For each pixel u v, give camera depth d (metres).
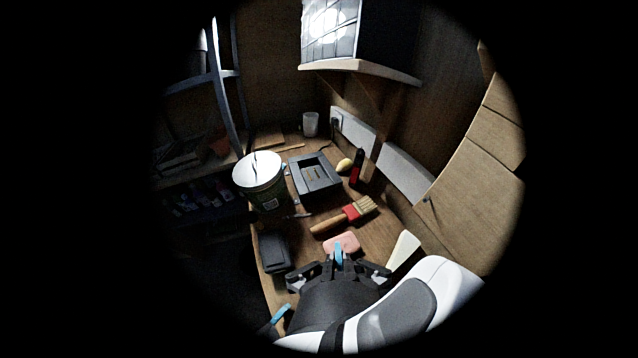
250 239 0.953
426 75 0.220
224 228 0.799
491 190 0.067
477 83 0.128
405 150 0.355
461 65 0.140
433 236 0.296
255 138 0.689
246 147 0.585
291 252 0.278
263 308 0.517
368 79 0.270
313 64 0.296
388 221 0.374
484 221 0.072
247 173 0.286
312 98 0.901
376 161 0.437
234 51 0.401
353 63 0.163
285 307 0.140
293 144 0.664
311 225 0.348
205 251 0.703
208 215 0.589
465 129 0.182
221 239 0.775
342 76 0.499
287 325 0.133
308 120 0.658
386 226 0.360
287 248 0.258
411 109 0.296
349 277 0.098
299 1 0.380
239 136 0.662
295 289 0.094
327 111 0.779
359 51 0.157
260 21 0.385
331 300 0.052
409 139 0.332
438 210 0.127
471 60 0.118
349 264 0.131
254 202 0.303
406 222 0.401
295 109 0.896
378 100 0.327
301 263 0.259
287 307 0.143
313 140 0.710
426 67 0.210
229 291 0.531
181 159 0.346
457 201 0.102
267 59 0.568
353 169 0.417
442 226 0.122
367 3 0.100
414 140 0.317
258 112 0.766
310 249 0.292
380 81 0.287
